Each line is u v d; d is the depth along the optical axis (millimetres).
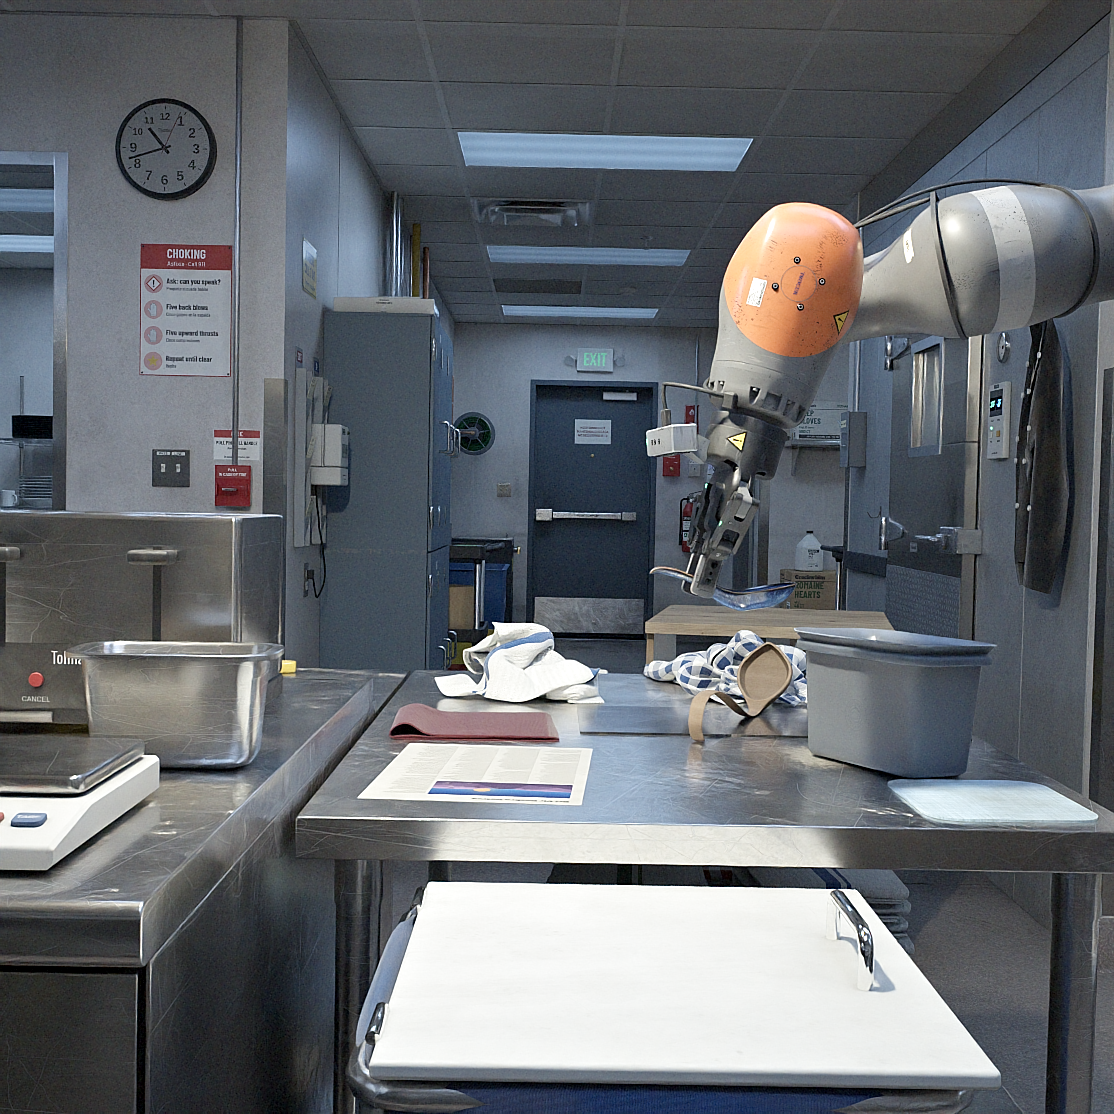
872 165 5877
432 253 8214
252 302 4243
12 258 8693
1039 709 3893
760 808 1295
